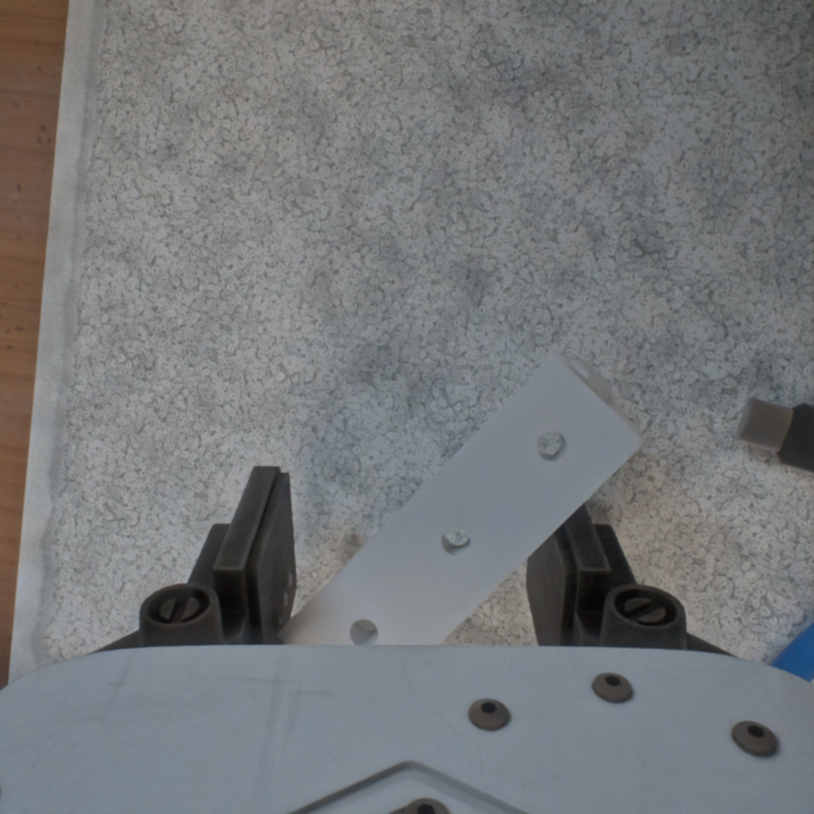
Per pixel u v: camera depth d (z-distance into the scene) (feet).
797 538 0.569
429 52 0.576
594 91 0.566
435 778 0.252
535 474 0.460
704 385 0.570
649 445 0.575
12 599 0.641
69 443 0.616
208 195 0.596
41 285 0.625
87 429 0.614
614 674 0.286
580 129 0.568
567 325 0.576
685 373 0.570
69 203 0.607
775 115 0.556
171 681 0.290
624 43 0.563
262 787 0.246
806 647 0.551
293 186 0.590
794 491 0.567
